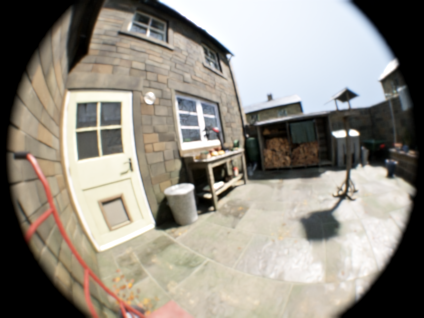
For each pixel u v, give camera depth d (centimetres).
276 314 20.9
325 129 268.5
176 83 206.0
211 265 79.3
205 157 185.3
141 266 72.6
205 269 75.0
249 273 63.7
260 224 127.3
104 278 41.5
